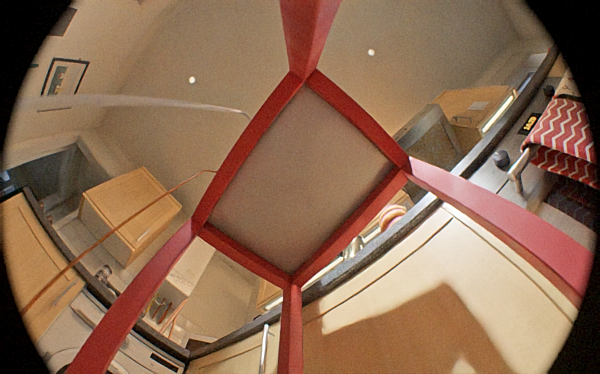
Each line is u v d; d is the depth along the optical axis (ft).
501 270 0.720
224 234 1.400
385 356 0.910
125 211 4.053
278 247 1.464
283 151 1.216
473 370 0.509
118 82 4.856
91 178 6.262
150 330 2.194
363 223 1.285
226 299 6.220
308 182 1.289
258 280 7.714
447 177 0.771
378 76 5.285
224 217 1.374
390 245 1.543
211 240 1.326
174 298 4.275
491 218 0.487
